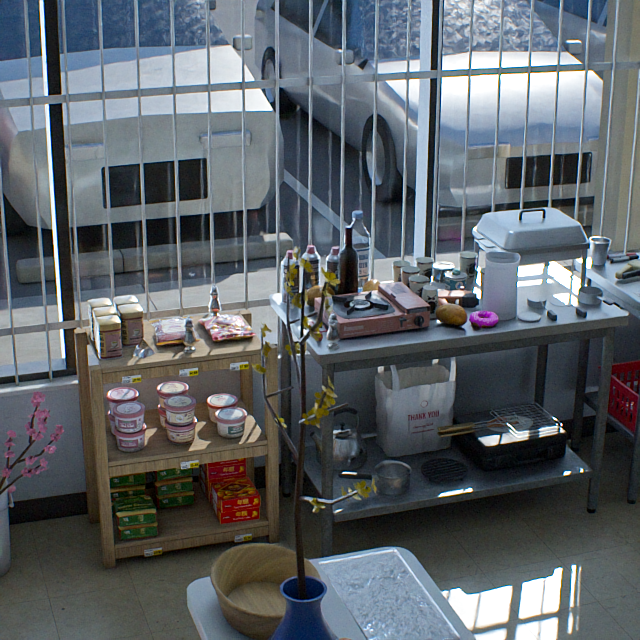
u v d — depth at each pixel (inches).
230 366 178.67
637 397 199.61
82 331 184.76
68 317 188.94
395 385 195.29
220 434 185.58
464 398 213.05
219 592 122.53
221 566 127.96
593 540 192.11
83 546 189.94
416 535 193.73
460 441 201.74
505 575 183.47
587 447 220.14
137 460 179.47
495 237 190.99
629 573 183.57
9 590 178.66
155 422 189.70
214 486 191.35
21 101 174.69
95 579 181.81
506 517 198.58
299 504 104.31
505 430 199.03
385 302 182.95
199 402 198.04
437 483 192.52
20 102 174.70
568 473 195.30
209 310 189.22
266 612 125.91
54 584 180.37
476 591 179.73
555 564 186.06
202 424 189.23
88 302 181.25
